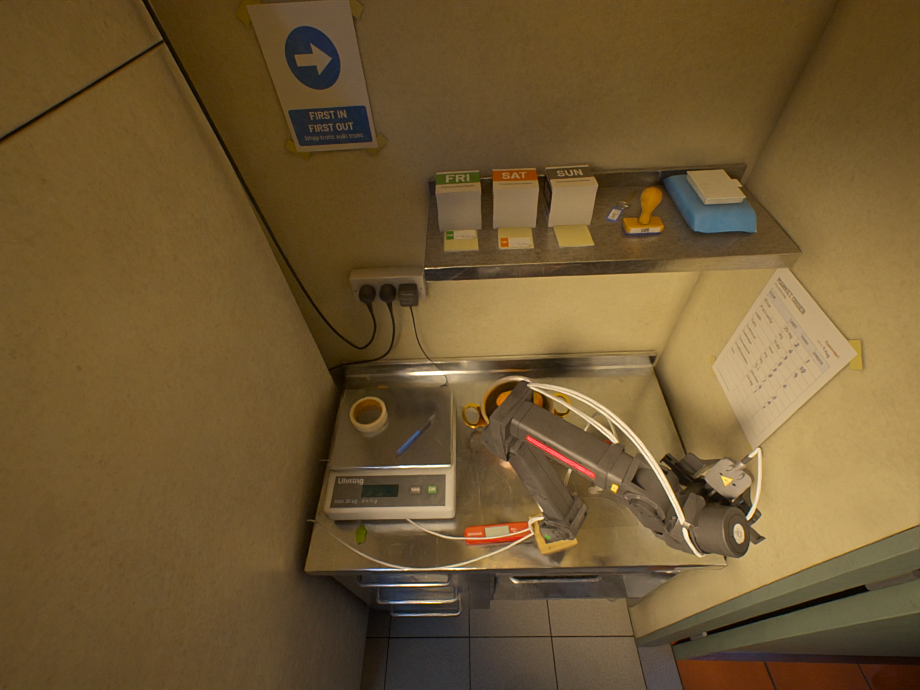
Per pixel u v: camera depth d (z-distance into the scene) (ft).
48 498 1.342
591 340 3.851
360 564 3.048
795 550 2.369
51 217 1.381
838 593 4.485
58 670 1.368
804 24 2.062
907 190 1.709
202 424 2.085
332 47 2.113
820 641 3.159
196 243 2.086
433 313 3.587
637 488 1.907
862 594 2.413
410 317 3.624
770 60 2.171
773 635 3.154
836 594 4.476
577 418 3.724
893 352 1.781
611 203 2.533
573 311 3.567
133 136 1.724
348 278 3.290
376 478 3.210
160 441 1.806
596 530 3.108
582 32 2.074
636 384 3.920
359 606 4.592
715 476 1.984
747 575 2.802
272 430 2.799
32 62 1.352
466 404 3.885
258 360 2.650
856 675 4.659
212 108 2.342
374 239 3.013
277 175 2.641
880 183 1.815
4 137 1.287
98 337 1.529
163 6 2.008
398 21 2.040
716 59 2.164
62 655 1.380
